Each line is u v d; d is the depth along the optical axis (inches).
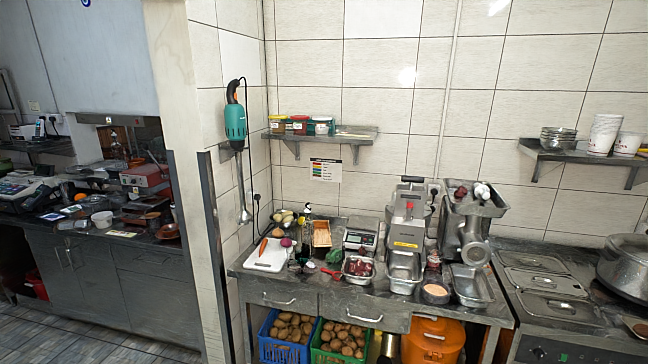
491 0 55.67
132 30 76.09
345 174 74.19
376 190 73.50
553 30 54.81
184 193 55.41
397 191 54.17
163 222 78.04
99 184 93.05
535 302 51.22
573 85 56.73
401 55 62.45
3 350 82.04
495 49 57.98
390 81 64.62
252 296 60.02
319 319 76.00
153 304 75.64
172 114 50.52
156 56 47.77
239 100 60.69
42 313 95.01
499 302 51.07
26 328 89.29
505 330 52.39
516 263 62.15
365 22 62.15
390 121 67.34
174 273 69.98
